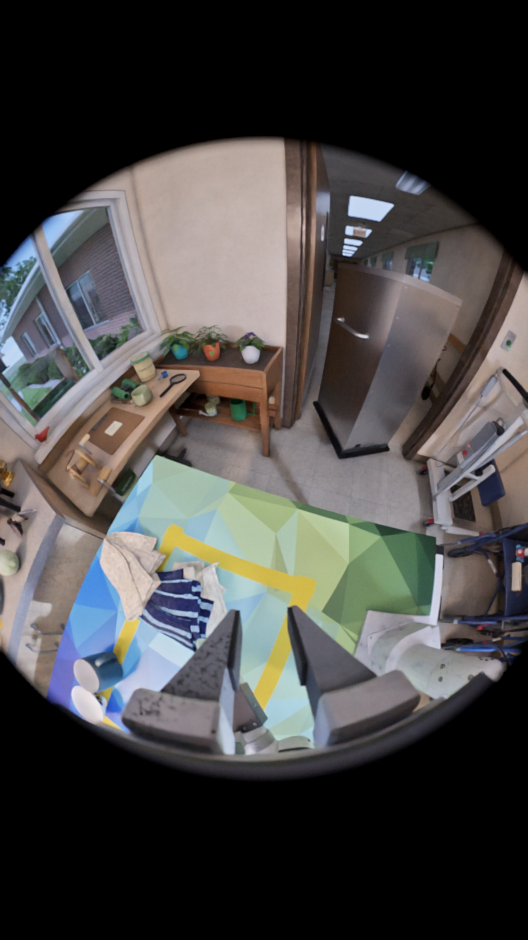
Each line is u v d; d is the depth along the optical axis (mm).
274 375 1061
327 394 1398
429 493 1233
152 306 949
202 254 691
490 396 690
